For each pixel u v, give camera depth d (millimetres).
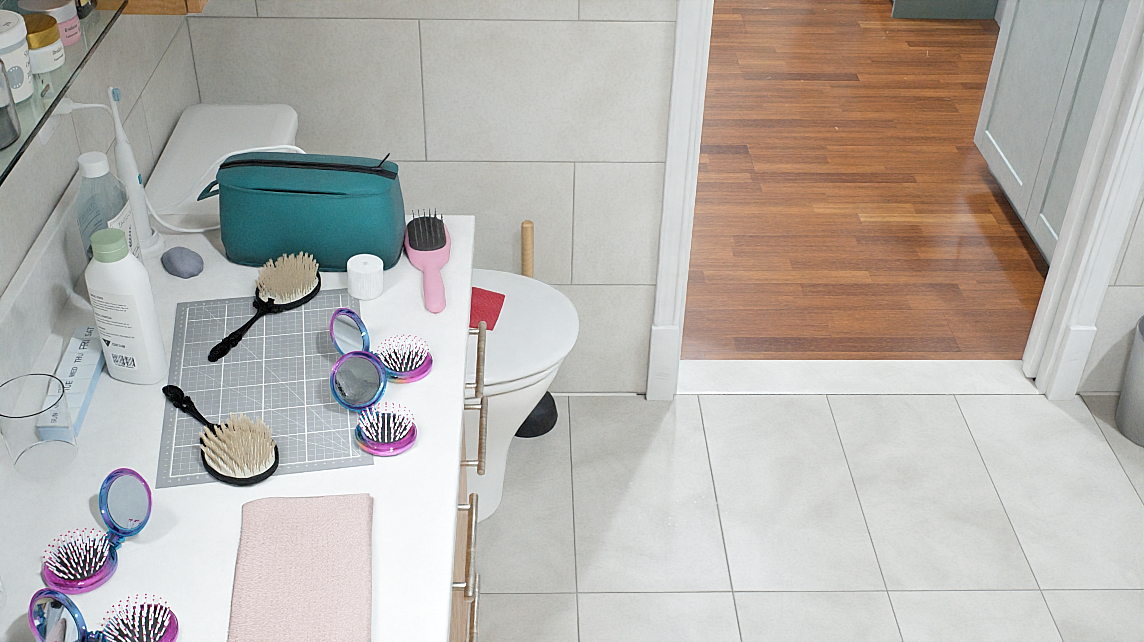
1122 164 2535
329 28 2326
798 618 2336
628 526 2522
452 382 1526
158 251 1740
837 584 2407
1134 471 2692
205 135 2159
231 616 1210
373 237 1677
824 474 2662
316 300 1658
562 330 2290
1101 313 2771
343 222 1661
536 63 2379
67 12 1431
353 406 1459
